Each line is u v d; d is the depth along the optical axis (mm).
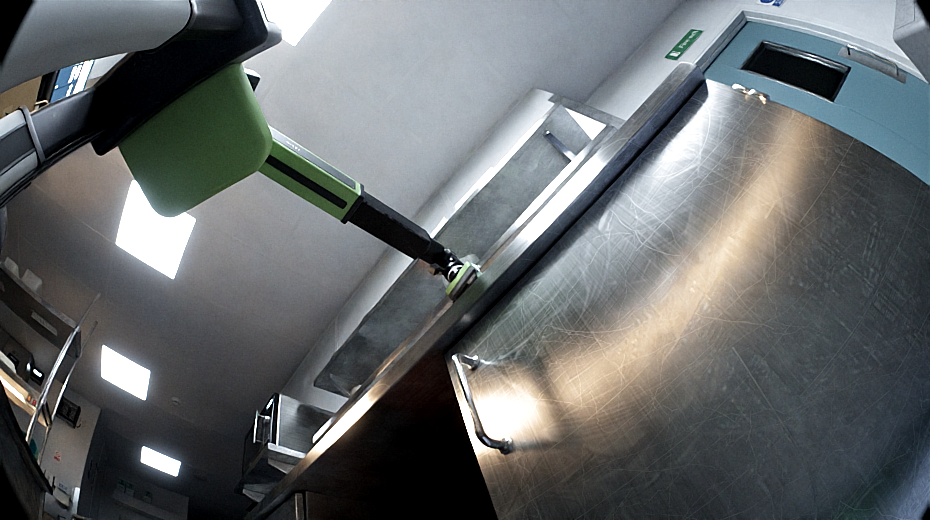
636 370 341
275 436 1352
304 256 2289
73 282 1691
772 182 302
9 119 148
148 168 568
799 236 261
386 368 1233
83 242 1605
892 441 116
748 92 355
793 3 1161
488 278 547
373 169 2116
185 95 527
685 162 405
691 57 1659
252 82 1074
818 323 218
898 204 172
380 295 2206
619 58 2095
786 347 235
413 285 1480
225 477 3510
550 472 350
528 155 1301
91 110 367
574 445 348
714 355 287
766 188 306
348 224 2263
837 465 151
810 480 164
